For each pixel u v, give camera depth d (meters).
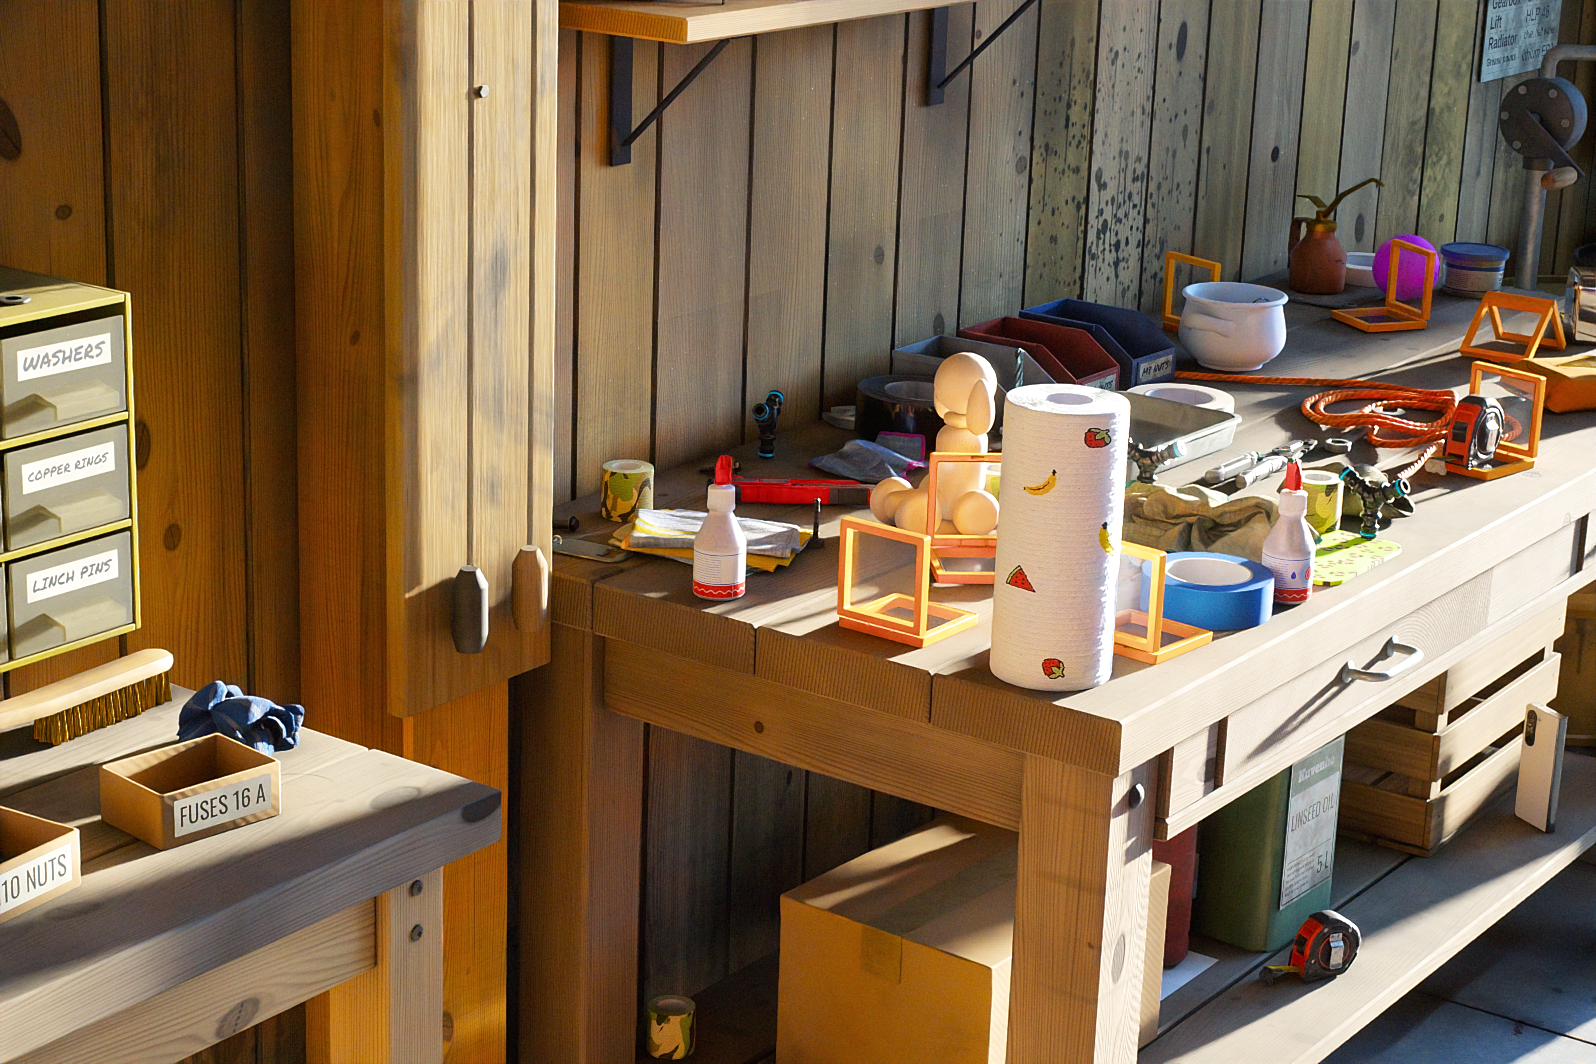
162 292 2.499
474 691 2.681
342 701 2.693
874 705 2.577
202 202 2.516
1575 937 4.146
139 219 2.463
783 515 2.967
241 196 2.554
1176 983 3.321
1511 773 3.886
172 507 2.558
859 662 2.577
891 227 3.384
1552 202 5.023
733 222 3.135
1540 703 3.927
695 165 3.062
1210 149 3.977
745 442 3.232
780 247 3.213
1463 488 3.146
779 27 2.844
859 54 3.264
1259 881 3.386
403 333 2.509
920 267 3.450
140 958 1.876
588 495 3.011
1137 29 3.755
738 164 3.122
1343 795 3.737
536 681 2.920
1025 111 3.574
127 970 1.869
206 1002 1.992
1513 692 3.831
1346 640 2.775
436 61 2.475
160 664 2.272
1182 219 3.955
